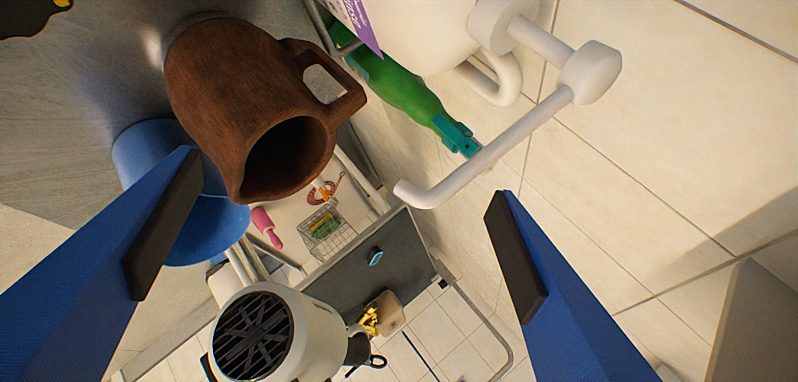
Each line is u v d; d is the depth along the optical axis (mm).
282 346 773
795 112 247
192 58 352
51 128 387
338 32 496
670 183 379
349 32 489
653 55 303
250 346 549
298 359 547
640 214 451
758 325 324
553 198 610
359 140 2026
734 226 348
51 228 1428
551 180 576
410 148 1194
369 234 1182
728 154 306
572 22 348
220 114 336
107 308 58
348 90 394
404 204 1202
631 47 315
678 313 526
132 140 421
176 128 446
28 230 1379
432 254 2269
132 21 369
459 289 1946
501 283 1405
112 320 60
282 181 402
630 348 64
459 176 224
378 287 1557
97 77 382
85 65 369
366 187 1350
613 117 384
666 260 468
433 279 1997
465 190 994
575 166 498
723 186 330
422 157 1142
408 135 1108
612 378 58
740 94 268
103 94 396
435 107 463
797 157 264
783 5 217
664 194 396
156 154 399
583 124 429
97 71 379
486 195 879
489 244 1164
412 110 467
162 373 2245
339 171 1759
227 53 353
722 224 358
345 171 1789
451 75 623
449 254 2054
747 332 324
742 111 274
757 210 317
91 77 379
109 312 59
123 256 61
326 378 679
